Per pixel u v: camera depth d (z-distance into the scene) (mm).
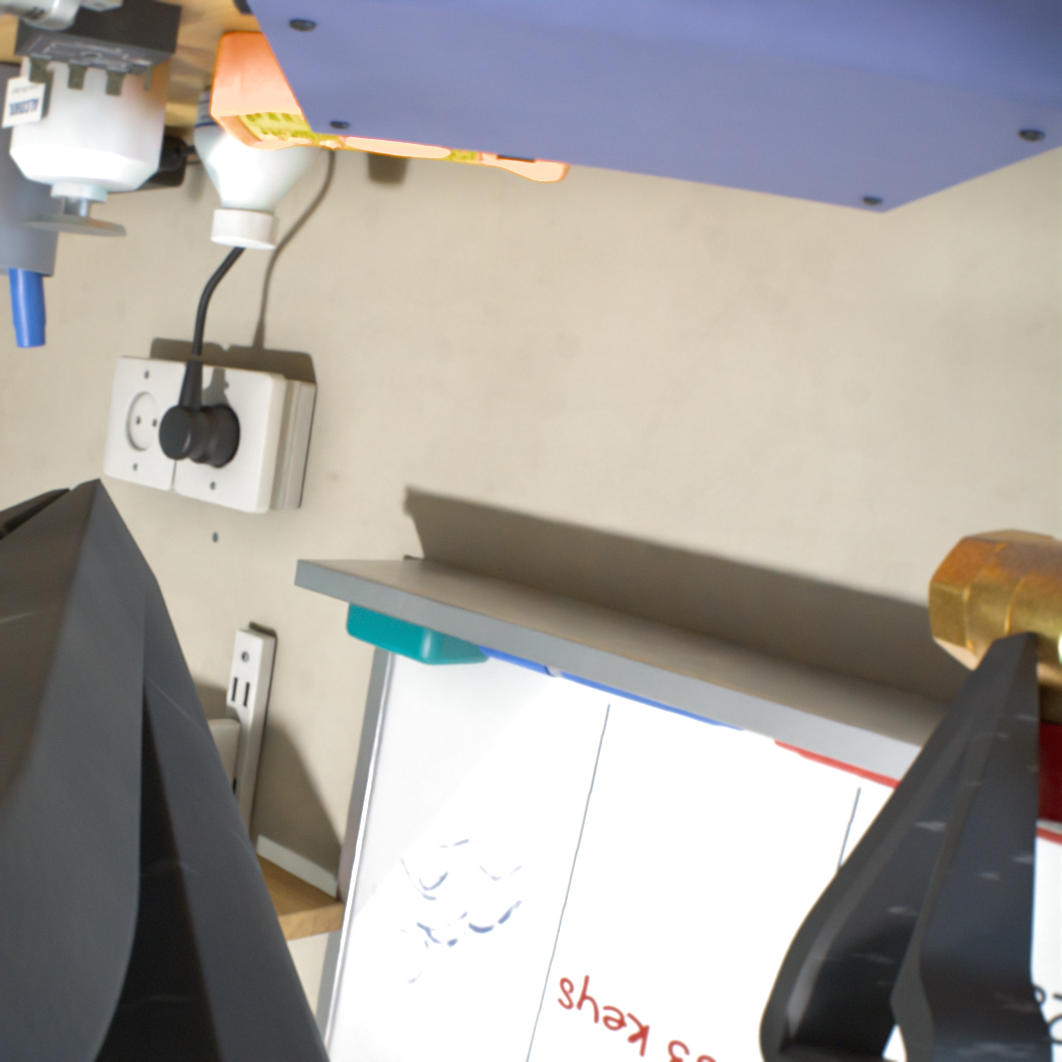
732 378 549
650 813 575
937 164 299
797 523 528
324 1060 67
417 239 692
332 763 758
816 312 517
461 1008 666
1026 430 451
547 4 234
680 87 273
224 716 837
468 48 268
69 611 58
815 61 235
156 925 67
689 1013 559
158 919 67
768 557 540
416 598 576
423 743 684
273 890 734
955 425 473
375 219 717
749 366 543
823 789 509
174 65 557
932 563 483
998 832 177
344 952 734
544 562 634
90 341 952
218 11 458
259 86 486
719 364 554
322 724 764
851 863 203
